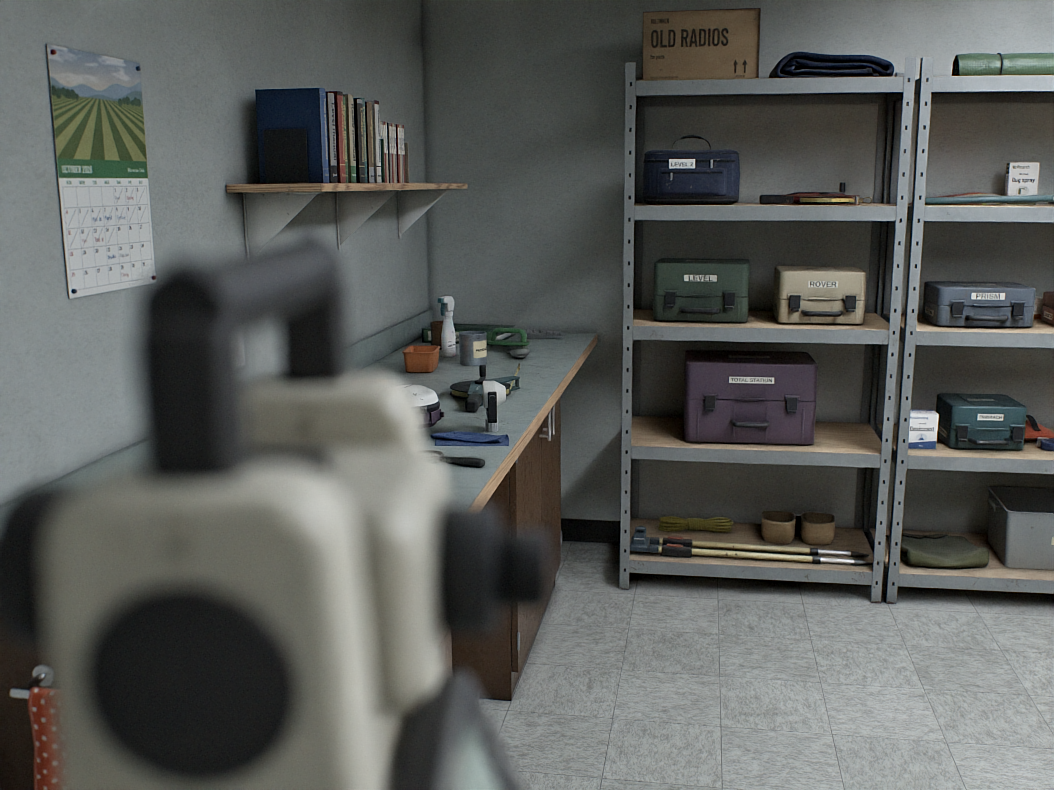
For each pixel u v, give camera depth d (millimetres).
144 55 2037
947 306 3523
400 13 3724
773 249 3969
